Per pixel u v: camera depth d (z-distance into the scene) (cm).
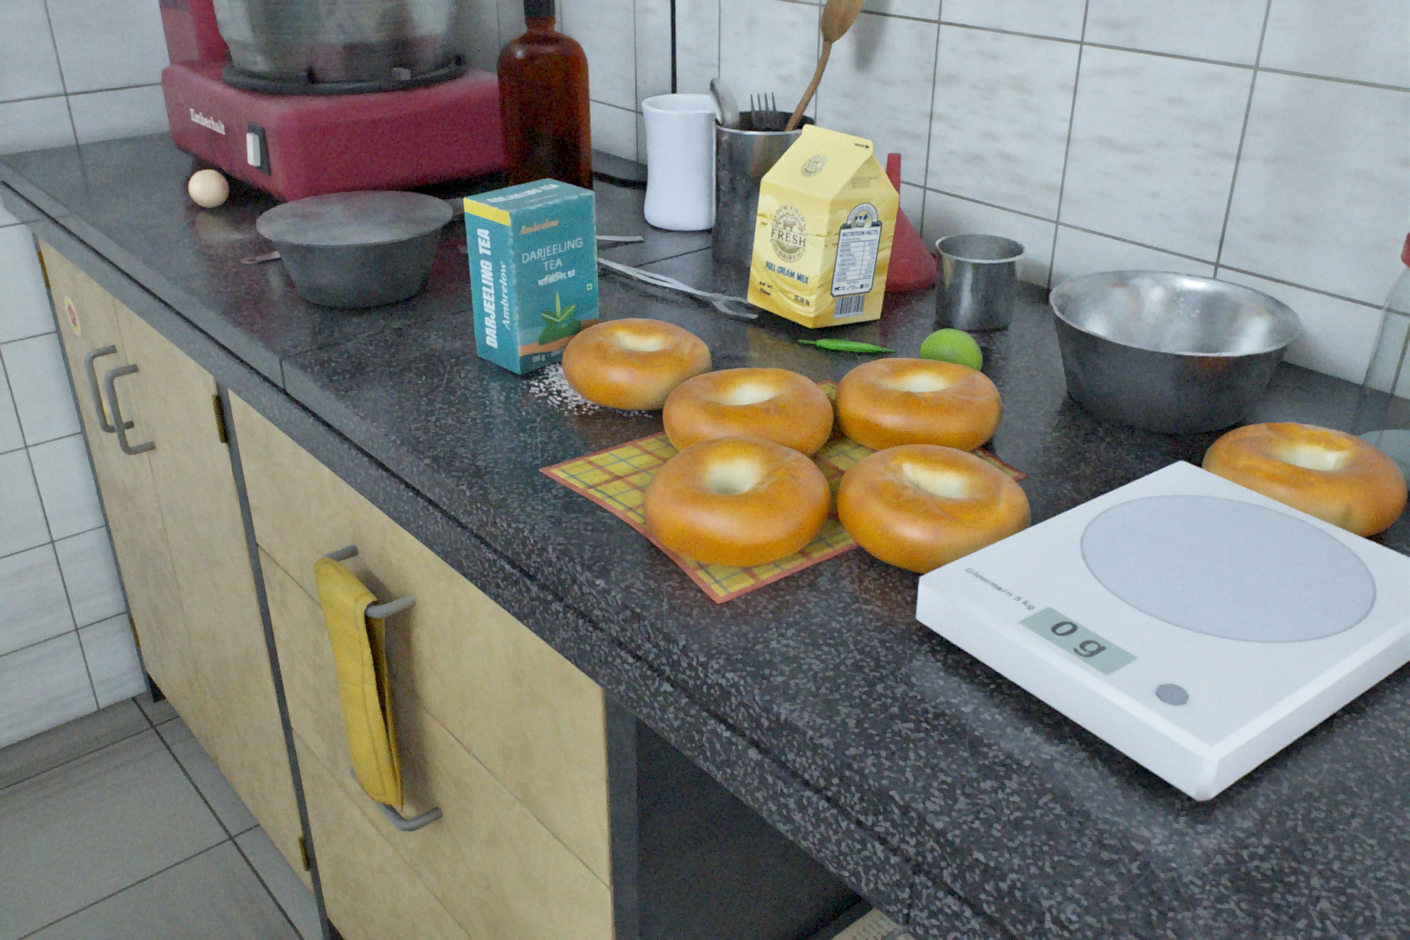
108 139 162.4
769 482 70.3
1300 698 54.0
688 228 125.8
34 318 164.3
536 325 92.7
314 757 129.9
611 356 87.2
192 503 137.4
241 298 108.3
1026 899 48.9
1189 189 98.0
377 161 129.7
